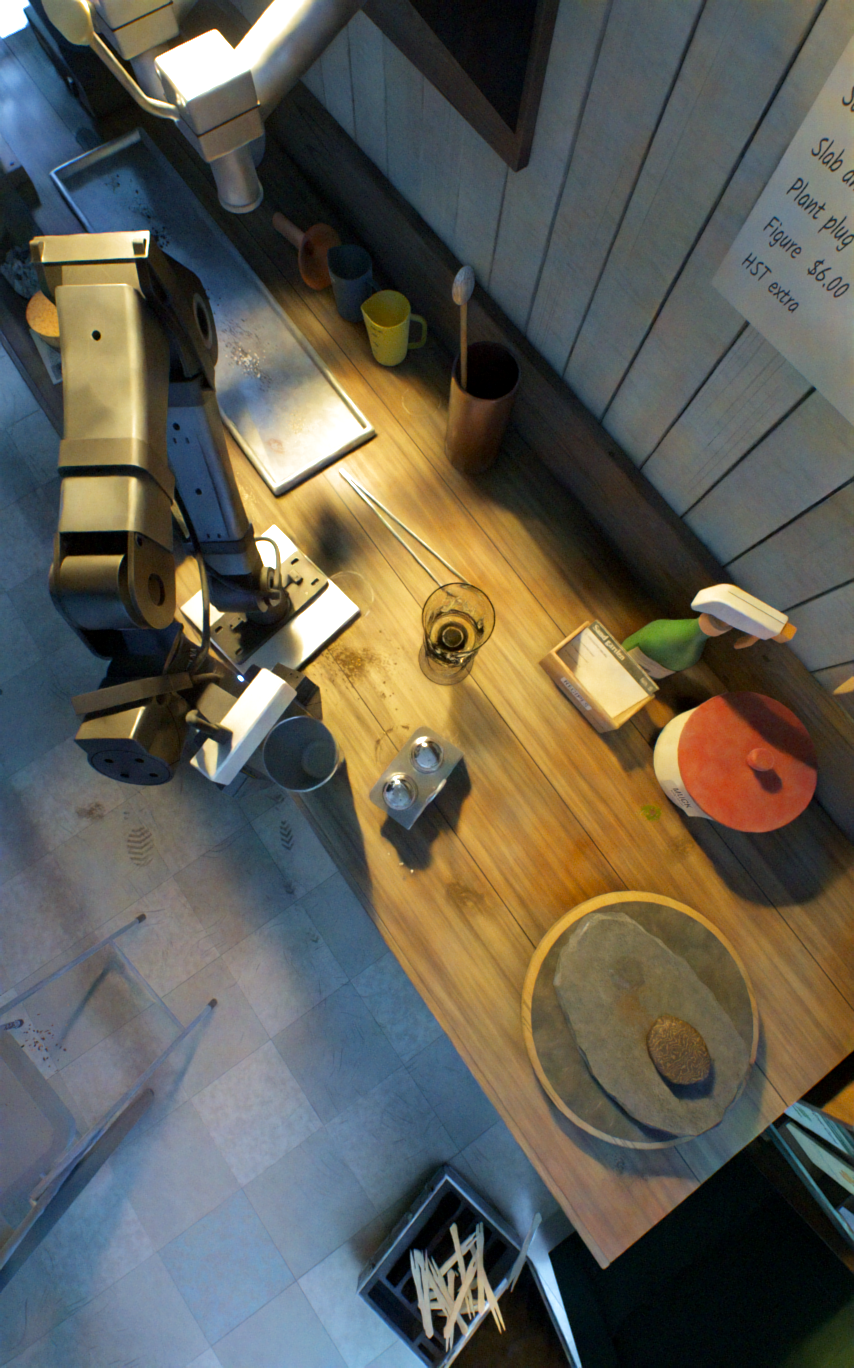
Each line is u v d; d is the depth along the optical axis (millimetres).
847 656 541
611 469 647
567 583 724
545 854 659
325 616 700
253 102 391
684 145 394
